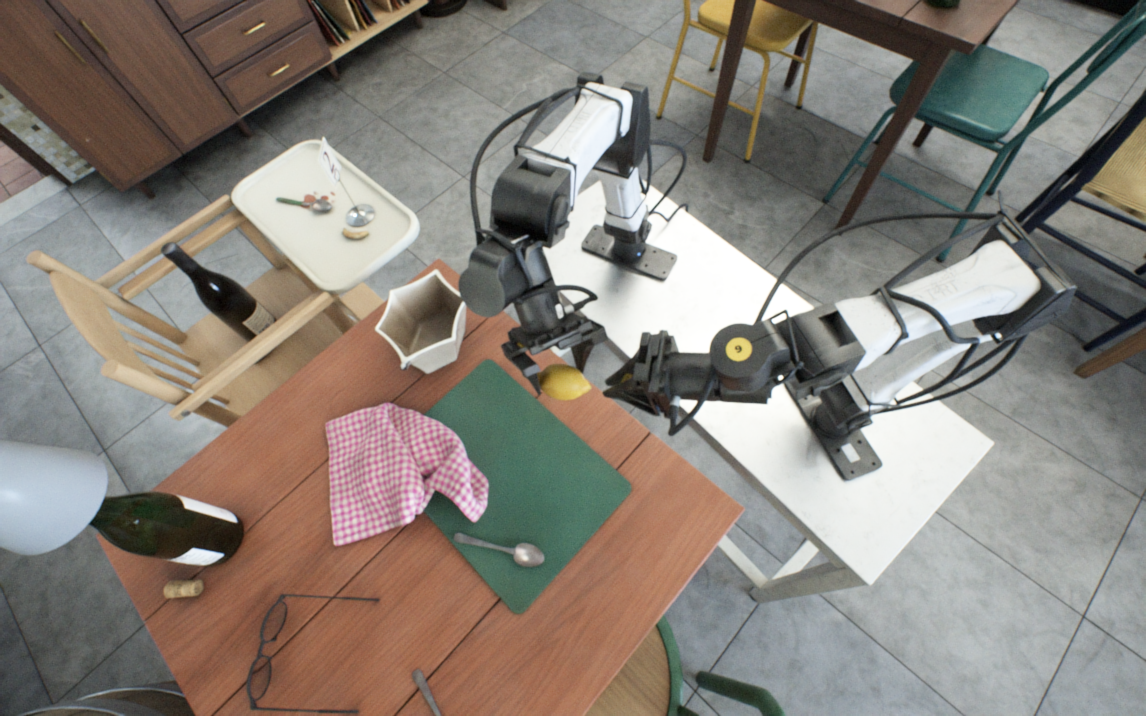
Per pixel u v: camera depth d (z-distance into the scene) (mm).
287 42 2248
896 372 708
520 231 587
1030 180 1982
